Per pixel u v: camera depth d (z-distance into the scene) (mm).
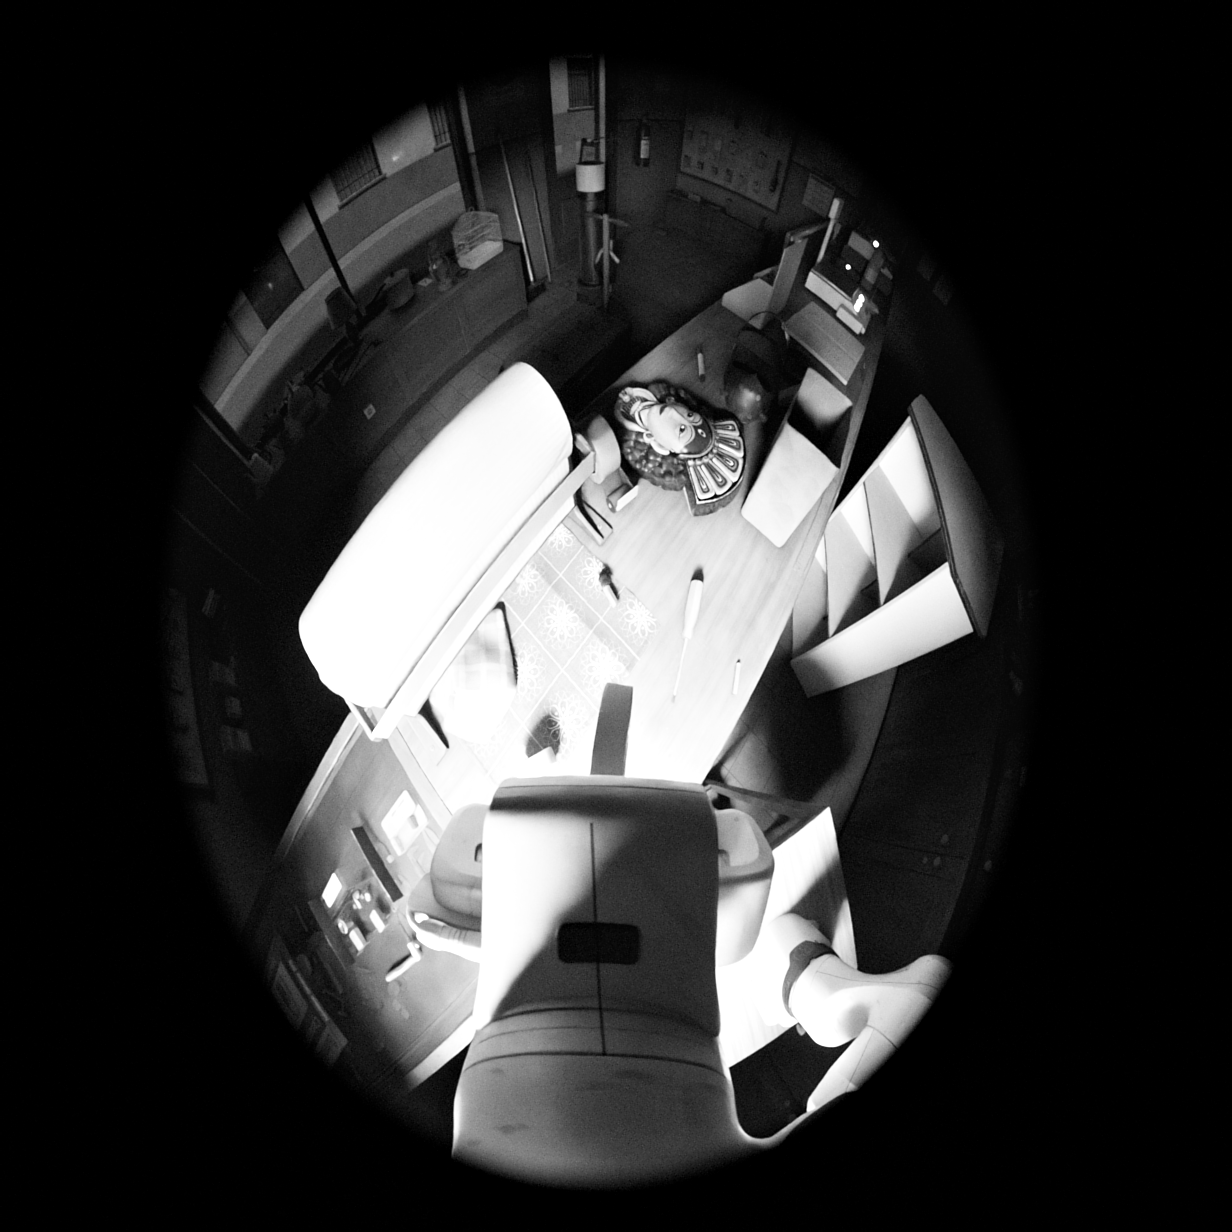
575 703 572
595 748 218
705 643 599
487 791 534
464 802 528
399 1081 338
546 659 593
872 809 1106
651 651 597
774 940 436
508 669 557
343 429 1568
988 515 586
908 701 1214
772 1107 499
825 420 544
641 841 71
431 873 130
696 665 589
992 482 1126
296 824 492
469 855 146
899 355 2131
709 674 584
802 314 923
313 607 283
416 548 317
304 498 1540
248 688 1164
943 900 498
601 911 67
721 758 1406
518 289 2025
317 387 1433
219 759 887
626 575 635
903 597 754
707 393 771
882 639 892
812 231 989
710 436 664
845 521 1335
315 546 1738
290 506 1465
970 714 742
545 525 449
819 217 1837
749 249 2527
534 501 432
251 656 1310
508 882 69
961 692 847
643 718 566
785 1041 692
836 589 1242
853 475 1842
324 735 1418
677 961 64
